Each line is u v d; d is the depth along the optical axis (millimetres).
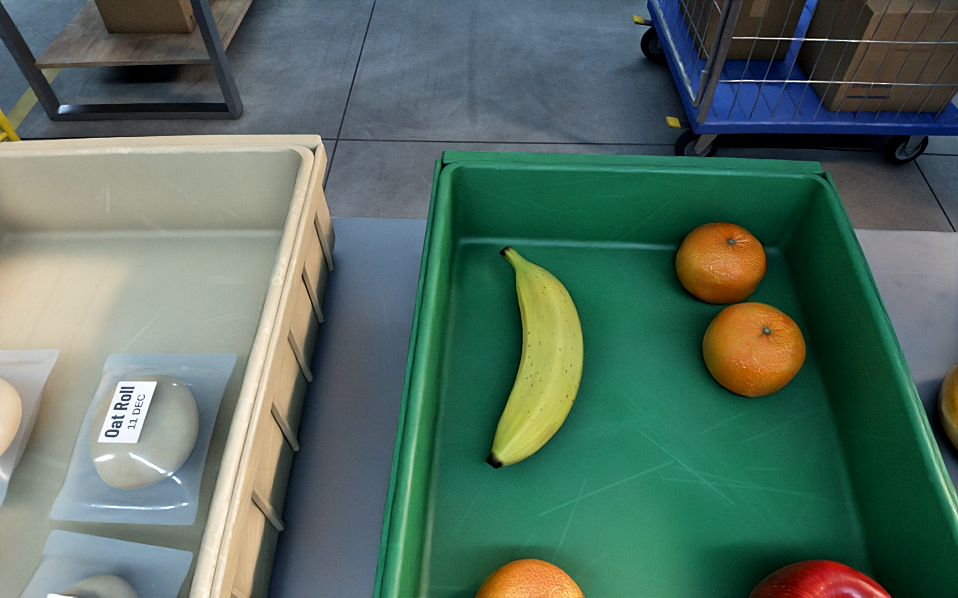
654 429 407
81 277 495
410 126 2007
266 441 349
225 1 2132
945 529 292
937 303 481
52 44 2005
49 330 464
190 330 462
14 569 356
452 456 398
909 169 1850
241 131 2005
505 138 1963
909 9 1482
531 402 384
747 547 360
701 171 447
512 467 393
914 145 1792
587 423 411
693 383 428
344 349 465
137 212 505
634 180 454
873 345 365
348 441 420
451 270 487
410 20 2408
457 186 467
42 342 457
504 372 435
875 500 351
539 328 418
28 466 396
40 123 2066
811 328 444
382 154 1925
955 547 285
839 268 408
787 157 1885
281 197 490
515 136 1968
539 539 366
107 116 2050
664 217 481
